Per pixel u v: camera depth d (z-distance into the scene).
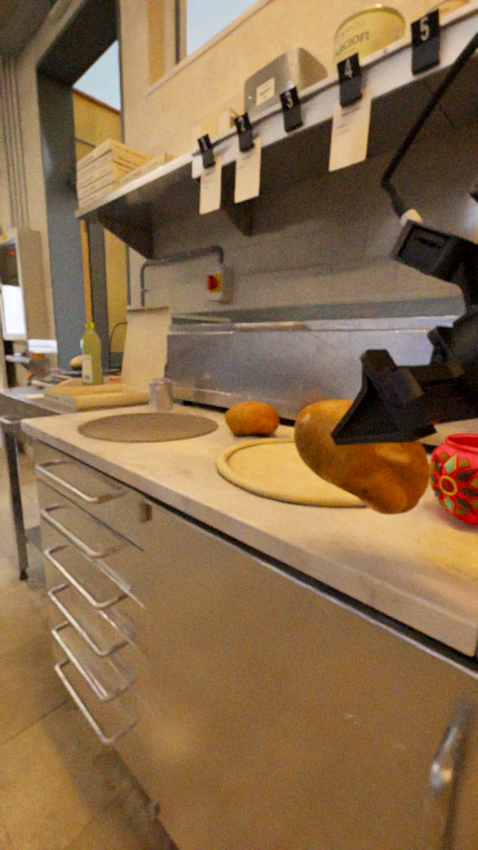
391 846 0.358
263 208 1.325
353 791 0.380
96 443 0.735
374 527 0.416
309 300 1.248
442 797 0.267
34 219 2.697
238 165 0.963
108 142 1.374
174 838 0.675
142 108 1.706
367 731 0.359
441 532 0.408
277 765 0.455
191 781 0.605
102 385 1.431
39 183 2.560
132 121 1.769
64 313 2.706
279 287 1.323
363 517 0.440
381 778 0.355
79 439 0.763
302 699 0.412
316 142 0.975
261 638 0.444
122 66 1.766
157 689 0.643
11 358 2.995
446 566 0.344
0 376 3.361
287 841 0.461
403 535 0.400
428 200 0.969
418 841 0.287
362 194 1.082
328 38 1.089
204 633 0.524
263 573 0.427
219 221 1.476
